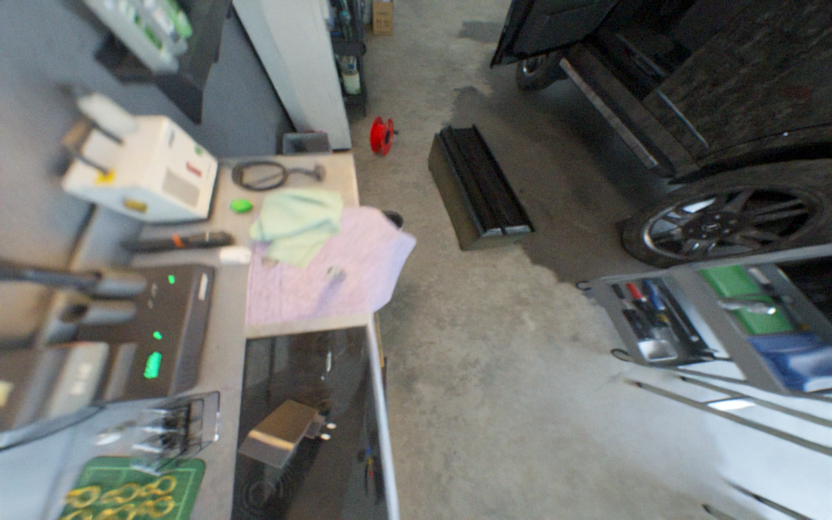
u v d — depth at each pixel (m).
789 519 0.902
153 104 0.480
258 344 0.312
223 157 0.691
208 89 0.670
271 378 0.296
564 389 1.061
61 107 0.329
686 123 1.060
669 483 0.932
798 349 0.670
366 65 2.142
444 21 2.601
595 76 1.439
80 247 0.312
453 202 1.297
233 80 0.820
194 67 0.434
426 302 1.206
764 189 0.874
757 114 0.859
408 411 0.997
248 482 0.252
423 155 1.671
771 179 0.847
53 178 0.309
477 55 2.313
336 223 0.395
